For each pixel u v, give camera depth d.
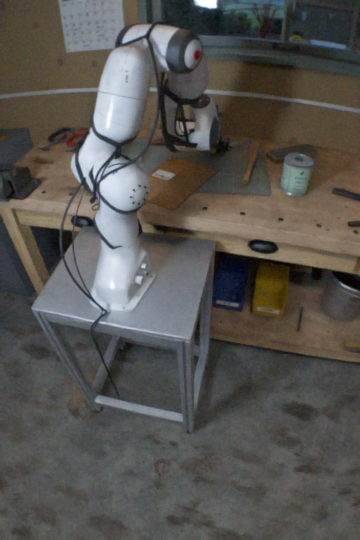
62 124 1.618
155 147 1.382
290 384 1.588
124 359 1.711
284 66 1.189
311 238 0.979
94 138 0.712
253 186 1.151
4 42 1.320
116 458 1.360
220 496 1.241
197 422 1.475
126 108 0.659
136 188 0.706
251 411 1.502
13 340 1.789
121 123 0.674
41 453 1.361
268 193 1.120
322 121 1.311
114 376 1.643
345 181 1.190
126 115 0.668
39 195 1.162
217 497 1.239
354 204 1.085
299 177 1.060
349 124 1.284
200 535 1.131
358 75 1.073
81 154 0.754
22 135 1.637
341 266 1.092
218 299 1.574
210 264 1.095
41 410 1.508
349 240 0.954
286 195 1.117
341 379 1.587
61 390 1.586
